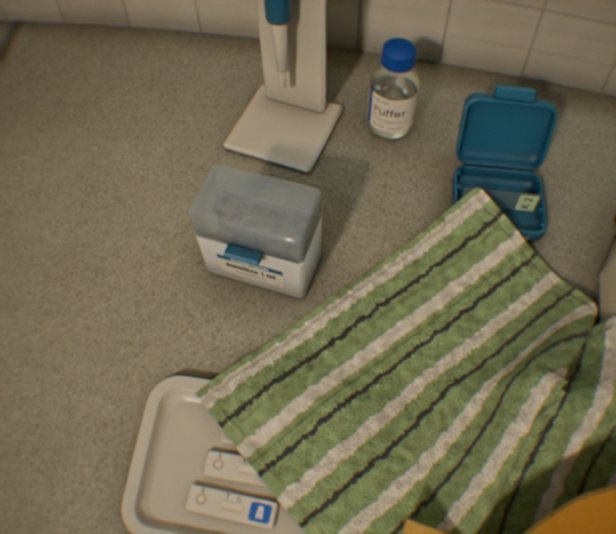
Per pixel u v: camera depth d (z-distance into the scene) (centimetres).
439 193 59.0
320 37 54.4
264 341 51.5
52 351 51.2
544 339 46.6
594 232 56.4
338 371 49.1
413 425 46.0
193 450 46.6
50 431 47.6
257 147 61.4
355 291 53.3
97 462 46.3
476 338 50.2
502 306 52.2
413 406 47.0
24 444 47.0
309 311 52.8
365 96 65.9
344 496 43.4
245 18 69.0
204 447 46.7
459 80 67.1
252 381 48.1
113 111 65.8
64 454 46.6
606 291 50.0
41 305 53.6
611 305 48.3
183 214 58.3
